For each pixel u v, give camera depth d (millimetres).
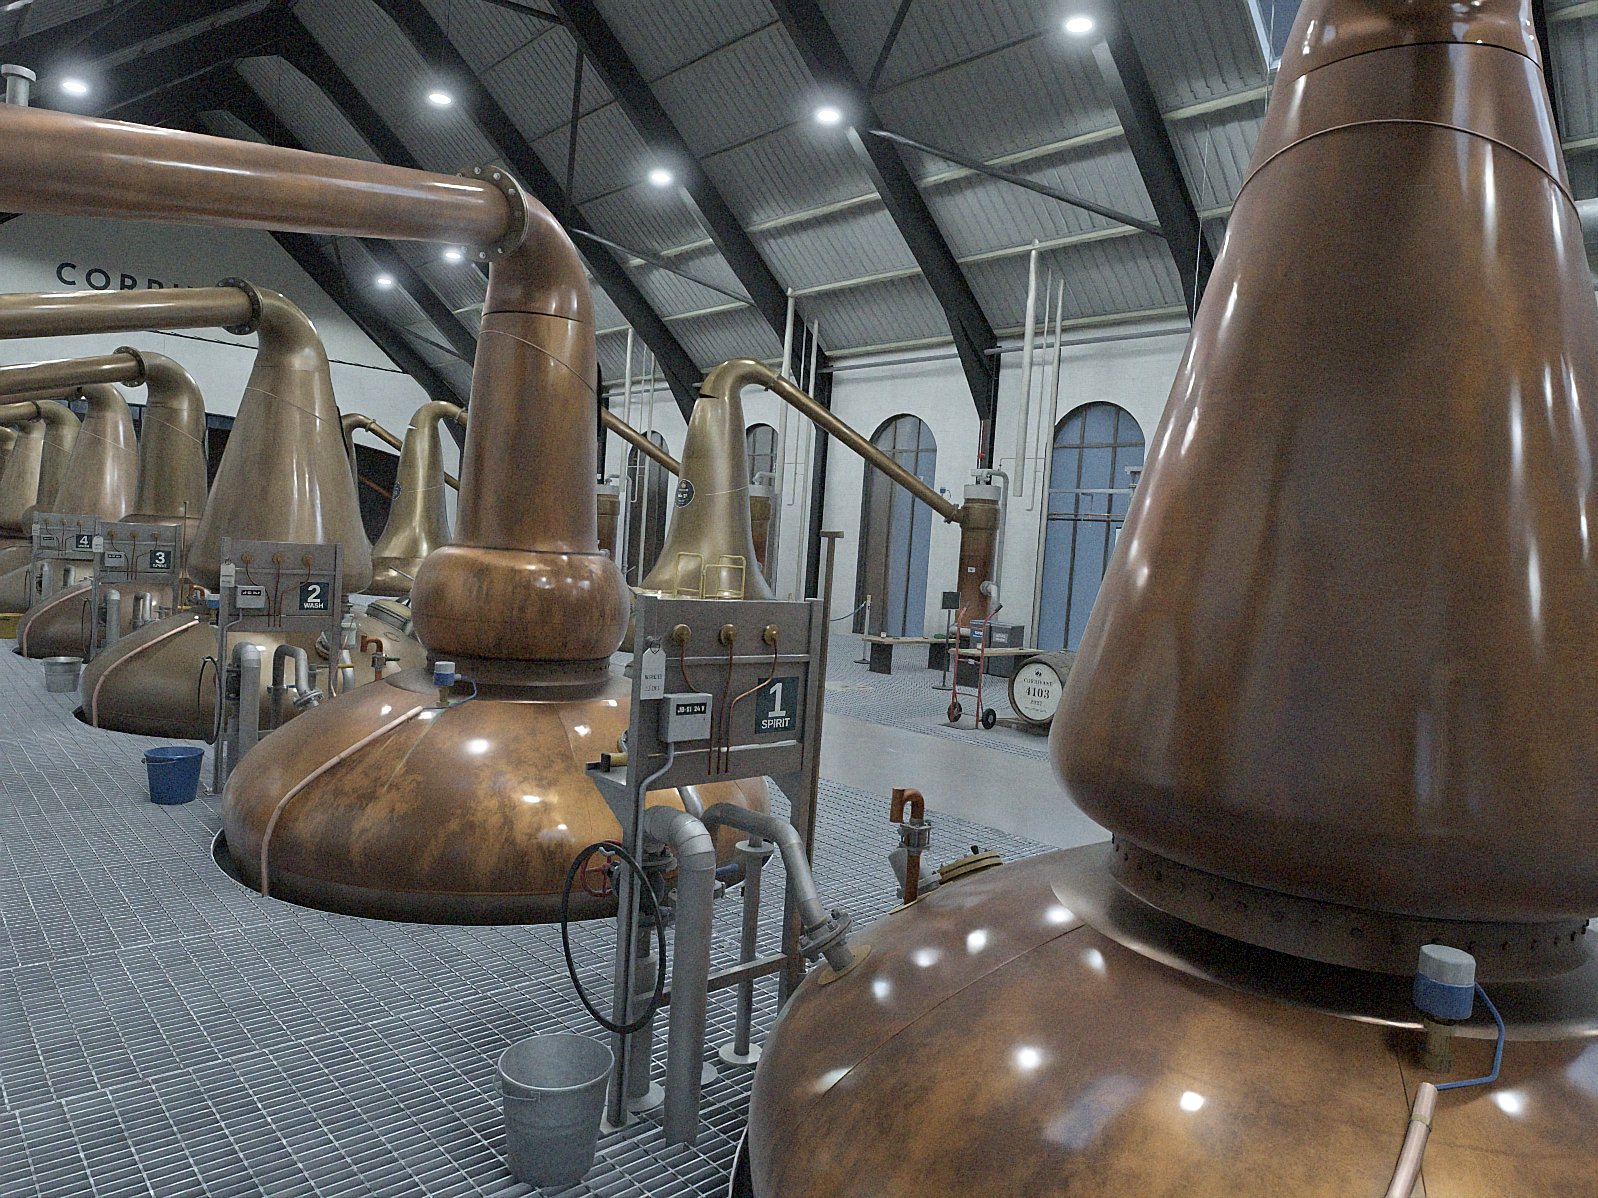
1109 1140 1738
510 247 4610
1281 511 2021
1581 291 2030
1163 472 2328
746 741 2917
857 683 12521
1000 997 2128
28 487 19356
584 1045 2652
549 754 4443
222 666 5560
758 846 3097
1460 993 1710
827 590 3095
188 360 26492
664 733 2675
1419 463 1917
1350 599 1909
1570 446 1917
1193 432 2260
